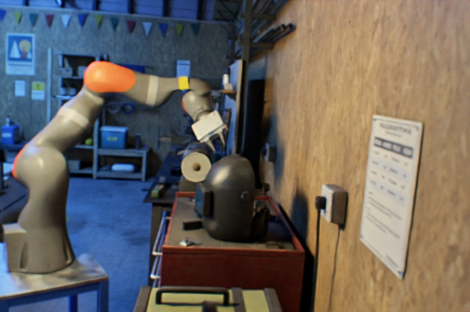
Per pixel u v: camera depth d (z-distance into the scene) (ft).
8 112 20.183
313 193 4.643
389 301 2.731
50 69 18.579
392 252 2.704
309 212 4.764
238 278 4.325
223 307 3.572
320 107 4.565
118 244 12.071
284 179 6.219
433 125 2.342
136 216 14.646
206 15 20.752
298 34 5.869
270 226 5.277
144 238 12.662
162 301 3.598
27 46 19.849
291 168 5.796
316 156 4.606
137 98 5.558
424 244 2.359
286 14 6.842
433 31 2.391
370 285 3.042
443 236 2.179
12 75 19.968
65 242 5.161
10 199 11.421
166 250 4.213
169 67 20.606
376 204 2.985
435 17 2.374
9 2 19.798
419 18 2.558
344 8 3.977
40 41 19.884
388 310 2.735
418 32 2.563
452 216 2.113
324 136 4.356
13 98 20.117
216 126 5.461
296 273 4.377
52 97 20.288
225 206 4.499
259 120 9.230
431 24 2.416
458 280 2.018
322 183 4.333
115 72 5.302
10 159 19.603
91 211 14.856
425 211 2.372
